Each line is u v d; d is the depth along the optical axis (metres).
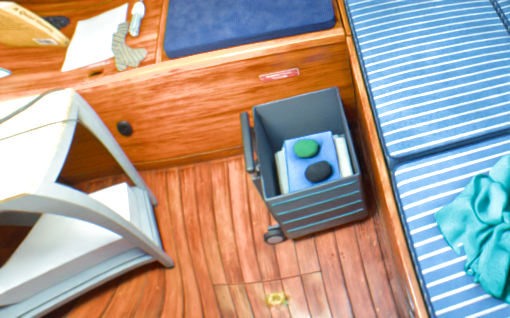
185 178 1.770
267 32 1.572
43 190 0.972
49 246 1.278
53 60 1.420
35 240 1.293
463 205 1.152
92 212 1.076
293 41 1.579
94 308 1.369
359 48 1.567
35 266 1.251
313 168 1.607
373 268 1.630
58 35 1.443
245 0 1.650
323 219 1.599
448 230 1.143
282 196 1.407
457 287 1.066
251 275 1.544
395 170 1.270
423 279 1.079
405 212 1.190
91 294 1.393
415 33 1.619
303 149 1.660
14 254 1.277
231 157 1.872
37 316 1.285
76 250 1.265
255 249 1.621
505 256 1.068
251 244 1.631
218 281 1.488
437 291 1.060
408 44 1.582
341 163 1.723
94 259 1.297
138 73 1.413
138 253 1.345
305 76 1.715
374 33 1.612
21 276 1.241
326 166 1.626
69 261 1.251
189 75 1.516
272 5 1.646
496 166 1.223
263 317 1.430
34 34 1.415
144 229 1.410
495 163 1.303
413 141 1.334
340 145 1.778
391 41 1.588
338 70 1.753
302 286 1.552
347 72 1.777
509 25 1.712
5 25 1.382
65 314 1.371
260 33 1.564
